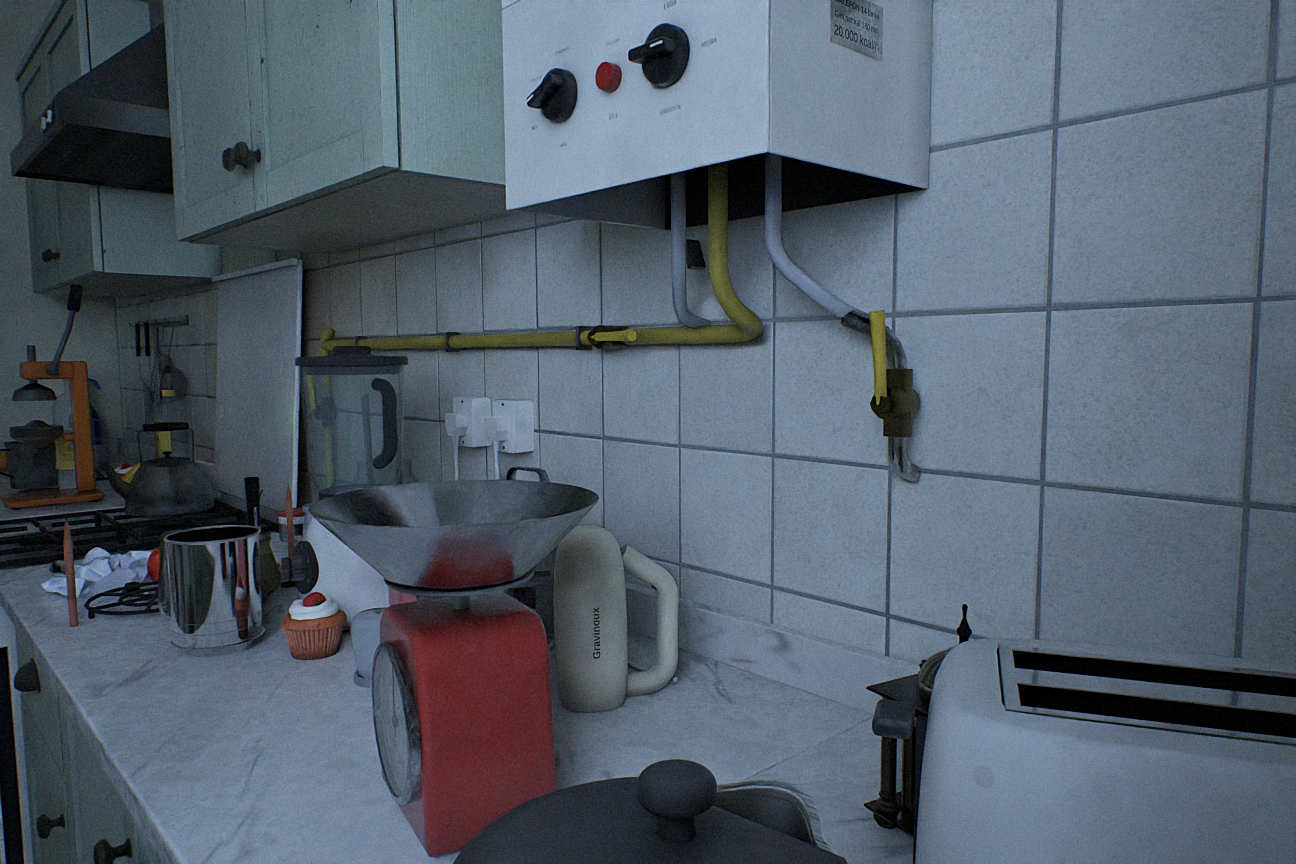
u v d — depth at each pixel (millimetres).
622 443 1185
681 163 735
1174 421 687
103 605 1253
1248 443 653
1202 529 678
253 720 890
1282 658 645
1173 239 679
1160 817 387
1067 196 735
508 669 664
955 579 835
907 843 659
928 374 841
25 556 1791
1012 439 785
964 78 795
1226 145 649
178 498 2025
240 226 1437
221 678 1007
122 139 1740
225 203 1409
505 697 663
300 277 1868
